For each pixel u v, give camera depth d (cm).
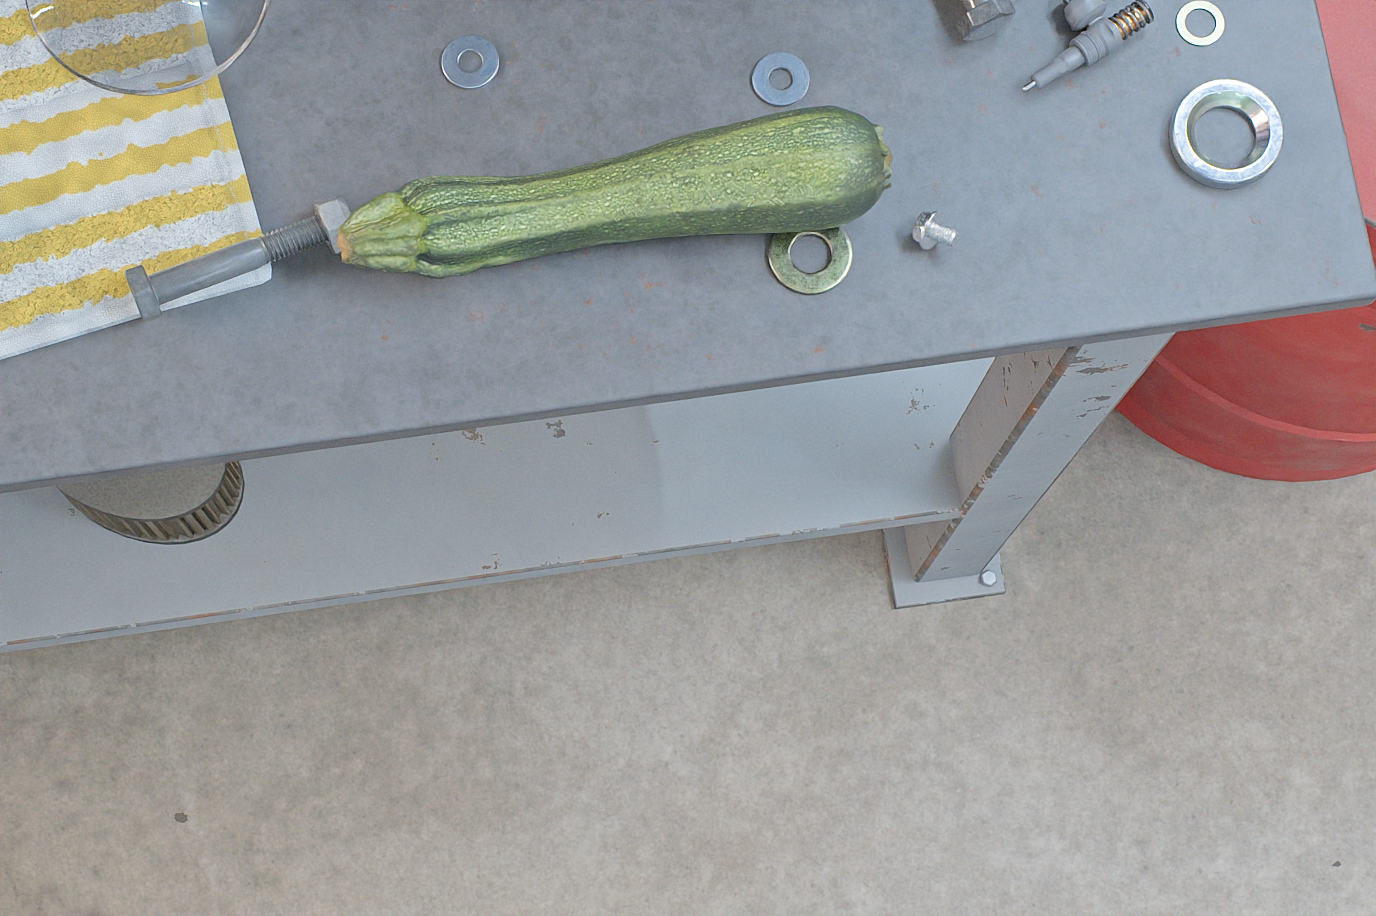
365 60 79.8
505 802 135.9
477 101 79.5
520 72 79.8
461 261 75.8
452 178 76.1
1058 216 78.8
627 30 80.1
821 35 80.2
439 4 80.3
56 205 78.1
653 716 137.1
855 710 137.3
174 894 134.5
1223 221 78.8
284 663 137.6
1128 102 79.7
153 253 77.8
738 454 120.1
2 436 76.7
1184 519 140.0
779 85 79.8
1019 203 78.9
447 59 79.6
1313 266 78.5
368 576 118.5
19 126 78.7
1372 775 136.8
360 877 134.9
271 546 118.8
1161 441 140.5
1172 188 79.1
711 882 135.0
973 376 121.1
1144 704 137.5
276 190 78.7
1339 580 139.3
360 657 137.7
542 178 76.5
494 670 137.6
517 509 119.3
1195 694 137.7
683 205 75.7
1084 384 97.2
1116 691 137.7
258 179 78.8
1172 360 128.9
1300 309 78.5
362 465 119.8
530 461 119.9
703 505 119.5
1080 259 78.5
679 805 135.9
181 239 77.9
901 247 78.5
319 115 79.3
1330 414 125.4
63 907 134.3
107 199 78.2
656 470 119.8
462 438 120.1
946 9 80.4
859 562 139.3
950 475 119.9
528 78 79.7
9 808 135.6
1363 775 136.8
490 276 78.1
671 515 119.3
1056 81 79.9
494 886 134.8
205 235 78.0
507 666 137.7
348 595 118.3
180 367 77.3
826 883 135.0
